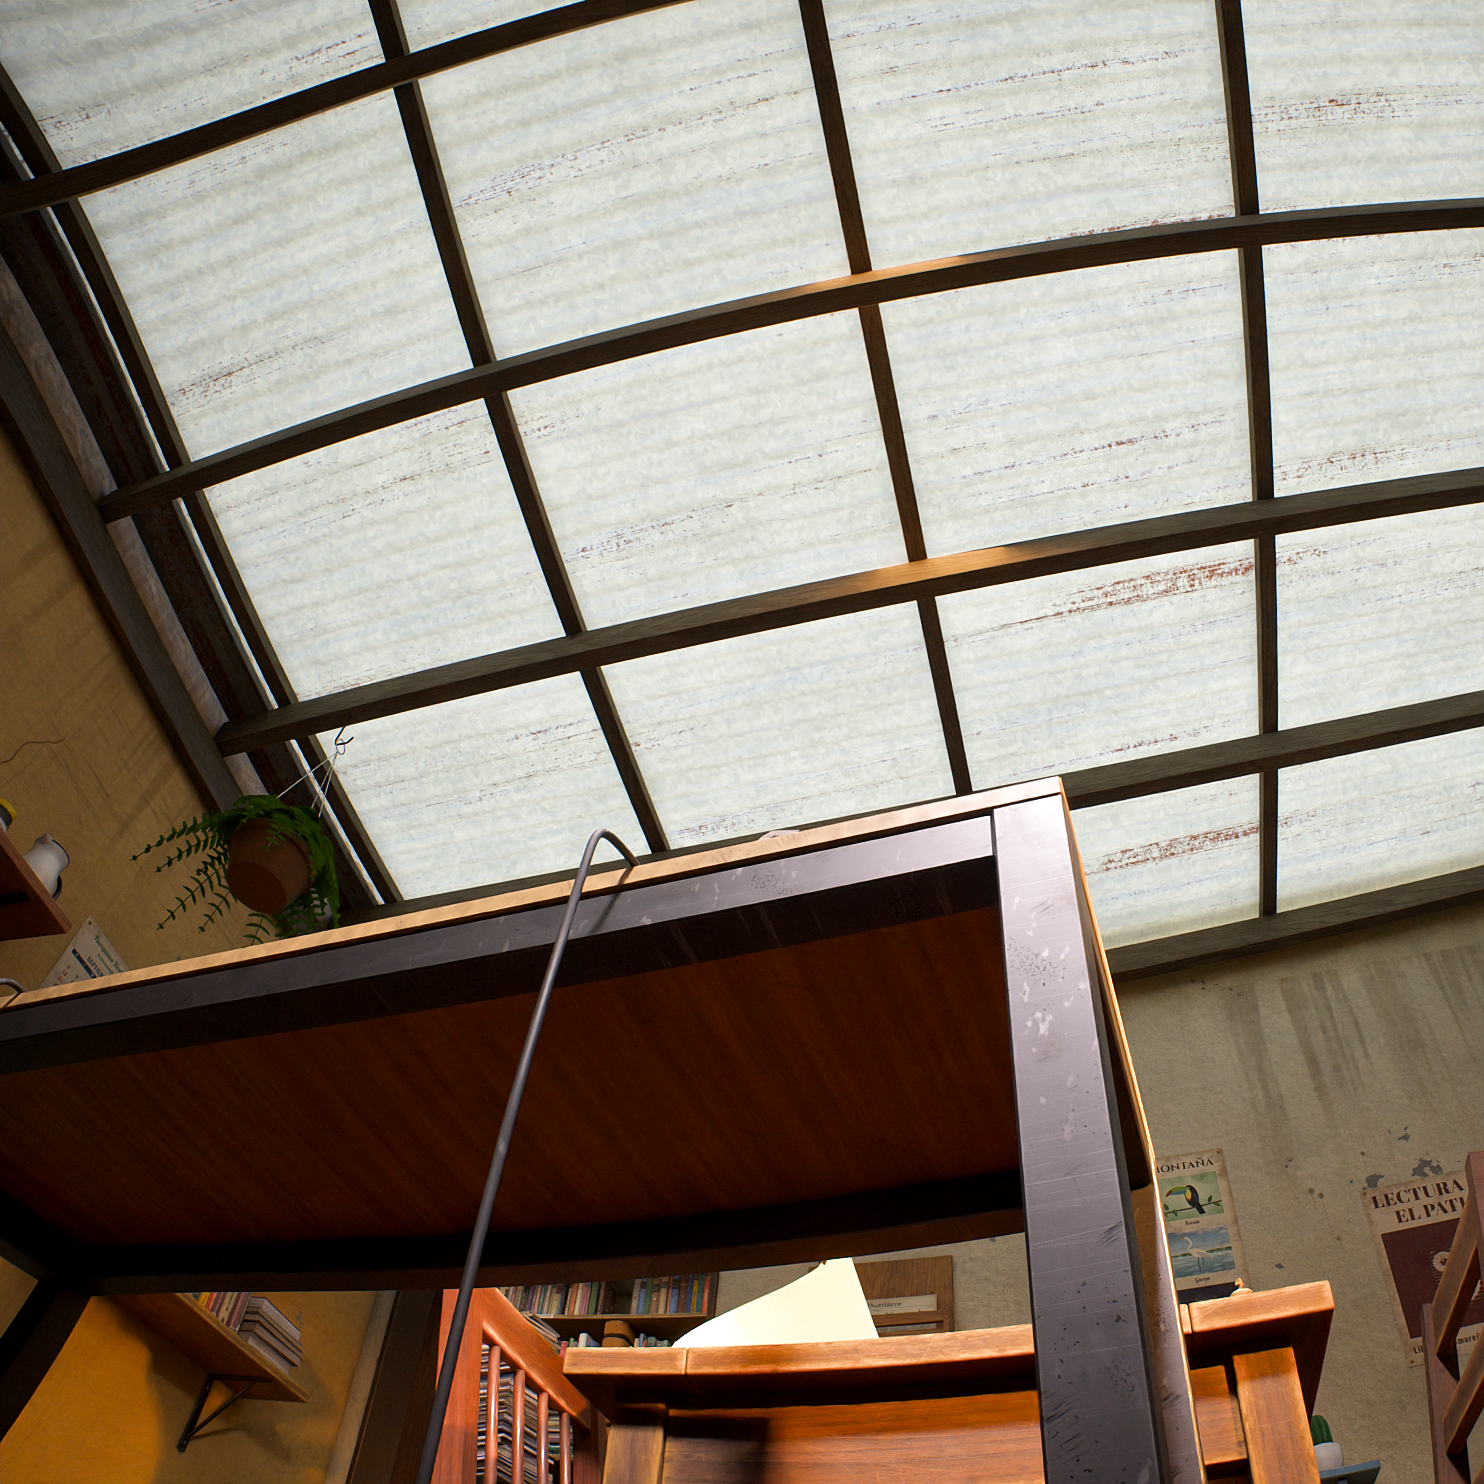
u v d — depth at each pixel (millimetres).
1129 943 3581
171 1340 2018
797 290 2259
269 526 2461
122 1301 1914
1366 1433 2270
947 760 3104
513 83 1995
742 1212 807
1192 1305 892
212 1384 2115
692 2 1968
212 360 2198
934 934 653
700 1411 906
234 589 2474
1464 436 2738
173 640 2489
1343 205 2378
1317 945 3505
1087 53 2137
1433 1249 2615
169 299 2104
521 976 613
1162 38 2126
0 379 1902
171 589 2466
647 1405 906
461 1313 373
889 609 2822
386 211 2109
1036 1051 469
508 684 2627
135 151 1793
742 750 3000
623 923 600
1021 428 2597
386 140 2020
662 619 2668
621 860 3084
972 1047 712
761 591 2763
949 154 2227
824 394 2499
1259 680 3047
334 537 2509
